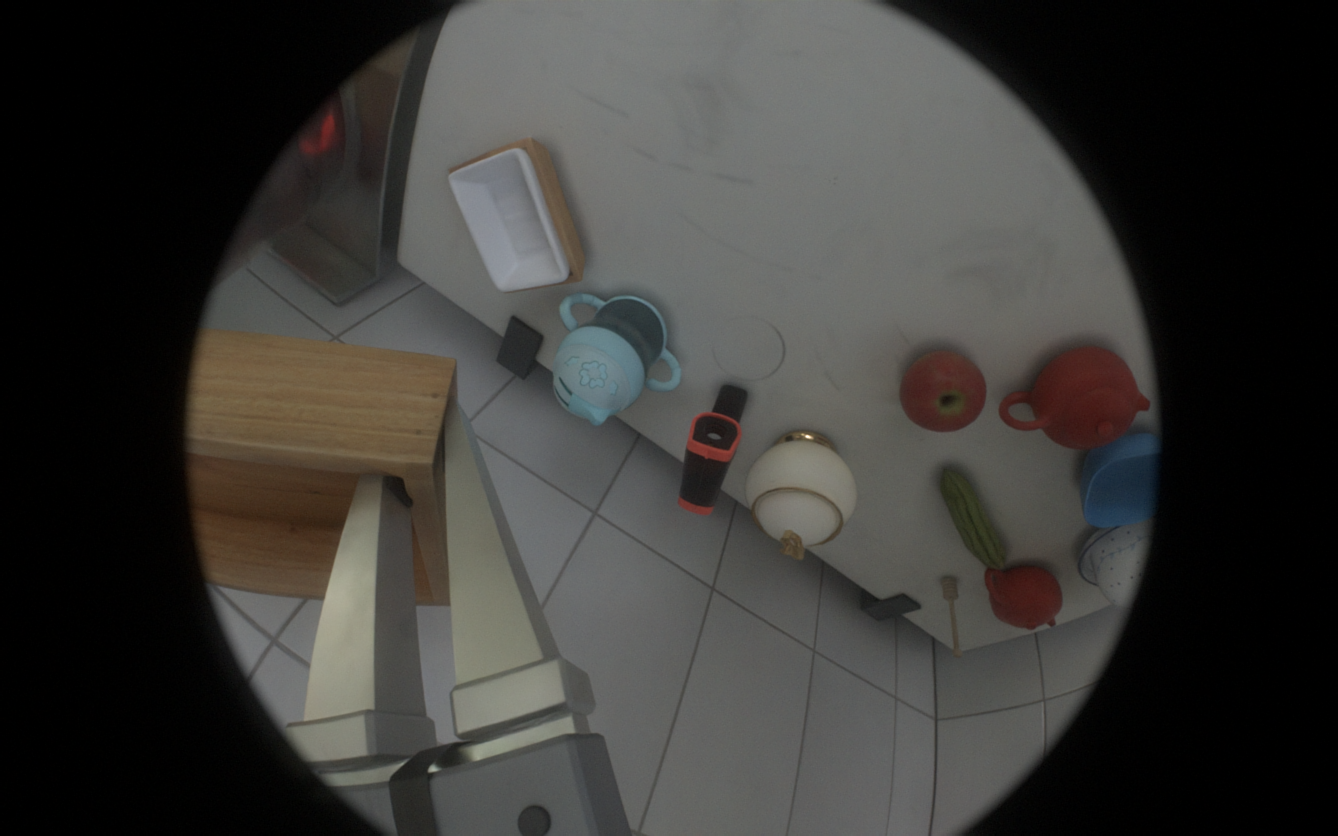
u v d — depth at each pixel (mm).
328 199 475
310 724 81
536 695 88
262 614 320
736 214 342
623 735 434
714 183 331
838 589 727
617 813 92
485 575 108
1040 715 533
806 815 482
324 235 518
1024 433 382
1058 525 436
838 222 322
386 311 545
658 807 410
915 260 320
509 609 103
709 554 621
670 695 484
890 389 402
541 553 494
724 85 282
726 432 333
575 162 351
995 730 583
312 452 115
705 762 461
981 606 570
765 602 629
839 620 689
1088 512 375
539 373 630
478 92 330
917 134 264
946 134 257
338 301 498
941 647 768
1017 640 647
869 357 388
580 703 95
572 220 389
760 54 262
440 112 350
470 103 338
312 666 92
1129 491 363
